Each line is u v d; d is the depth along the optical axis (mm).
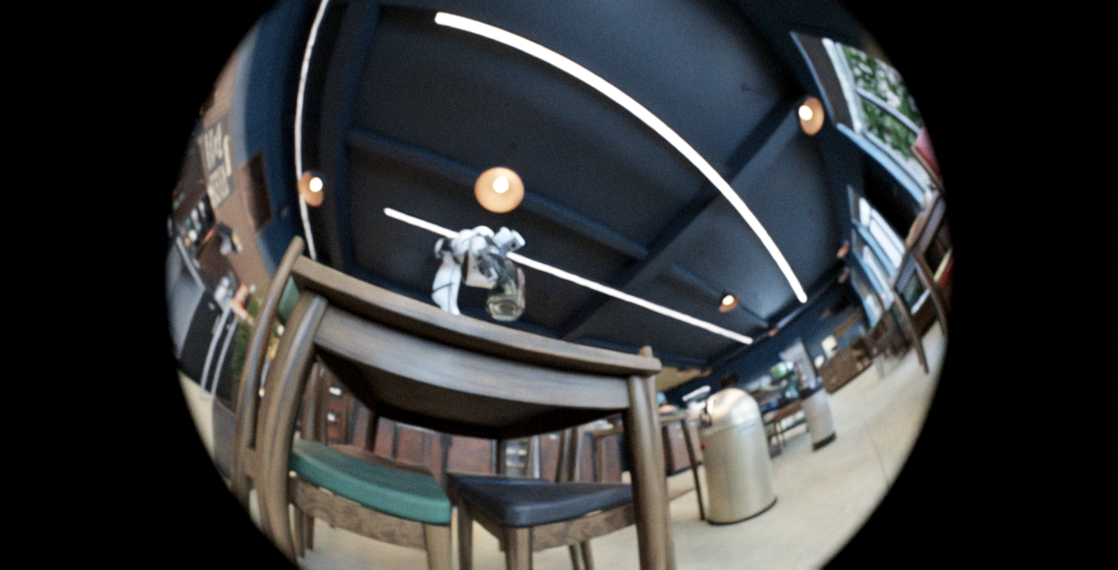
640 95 1821
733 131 2112
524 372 415
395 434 1539
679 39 1442
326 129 1514
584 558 452
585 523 306
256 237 1507
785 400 1929
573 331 4523
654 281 4041
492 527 305
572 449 762
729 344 6675
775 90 1590
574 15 1354
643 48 1571
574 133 2261
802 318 5659
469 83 1786
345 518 129
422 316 329
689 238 2957
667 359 6426
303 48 788
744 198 2621
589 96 1971
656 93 1912
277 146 1376
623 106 2040
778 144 1864
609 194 2814
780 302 5075
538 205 2712
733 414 889
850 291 4072
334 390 1420
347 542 251
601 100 2001
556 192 2774
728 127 2087
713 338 6108
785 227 3156
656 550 243
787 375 2000
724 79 1673
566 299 4282
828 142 1617
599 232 3033
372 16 892
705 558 337
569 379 451
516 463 2276
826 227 3092
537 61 1695
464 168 2377
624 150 2402
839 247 2193
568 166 2538
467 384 349
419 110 1896
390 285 3662
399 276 3666
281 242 2162
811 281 4494
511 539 232
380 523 160
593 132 2255
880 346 1055
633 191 2785
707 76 1690
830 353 4276
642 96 1827
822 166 2169
